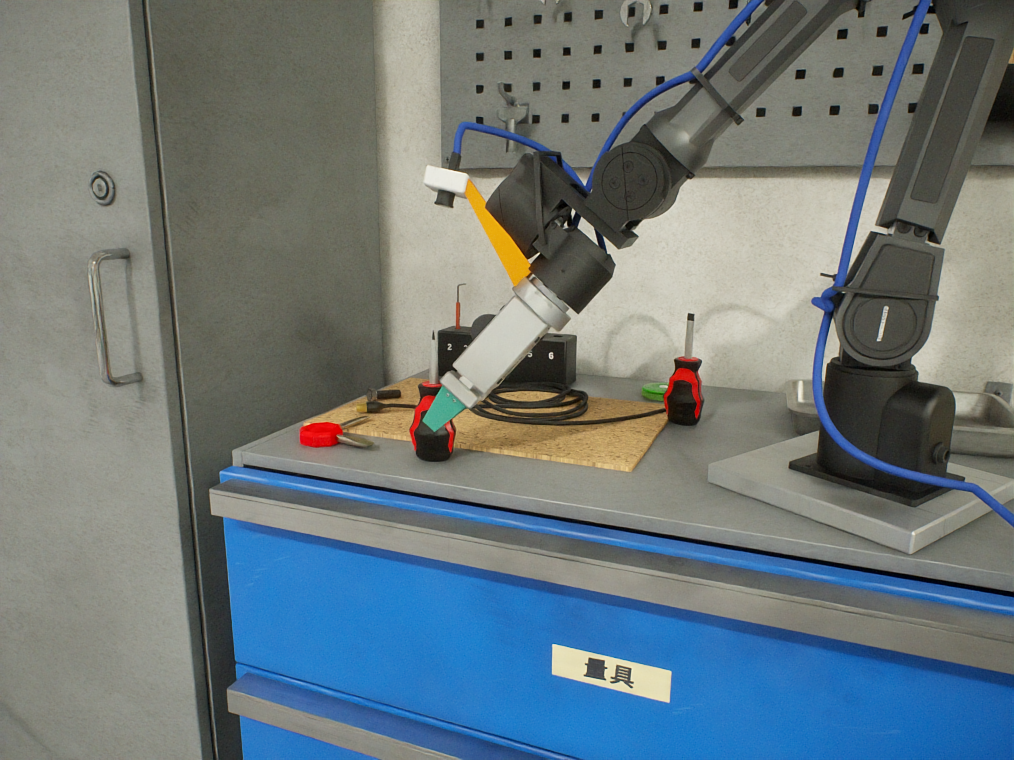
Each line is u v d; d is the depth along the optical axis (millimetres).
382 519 588
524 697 606
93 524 829
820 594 482
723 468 609
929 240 543
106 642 864
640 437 727
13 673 943
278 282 884
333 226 973
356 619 654
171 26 710
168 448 763
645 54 888
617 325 990
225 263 803
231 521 684
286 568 671
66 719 923
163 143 714
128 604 836
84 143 720
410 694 649
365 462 663
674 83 589
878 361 546
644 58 890
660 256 951
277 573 676
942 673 483
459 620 614
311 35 897
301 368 940
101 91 699
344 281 1007
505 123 988
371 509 607
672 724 562
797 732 527
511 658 603
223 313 807
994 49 497
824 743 522
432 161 1037
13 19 720
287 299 902
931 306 527
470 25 958
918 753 500
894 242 526
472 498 608
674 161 587
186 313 760
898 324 534
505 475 635
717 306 938
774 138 856
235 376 833
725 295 932
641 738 574
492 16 945
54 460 831
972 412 803
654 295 964
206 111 759
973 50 501
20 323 805
